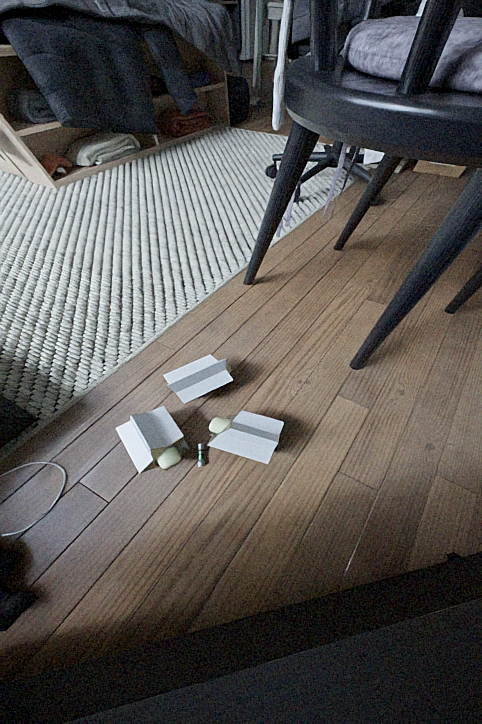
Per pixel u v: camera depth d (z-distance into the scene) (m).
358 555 0.364
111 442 0.451
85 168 1.064
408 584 0.273
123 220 0.895
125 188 1.035
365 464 0.435
